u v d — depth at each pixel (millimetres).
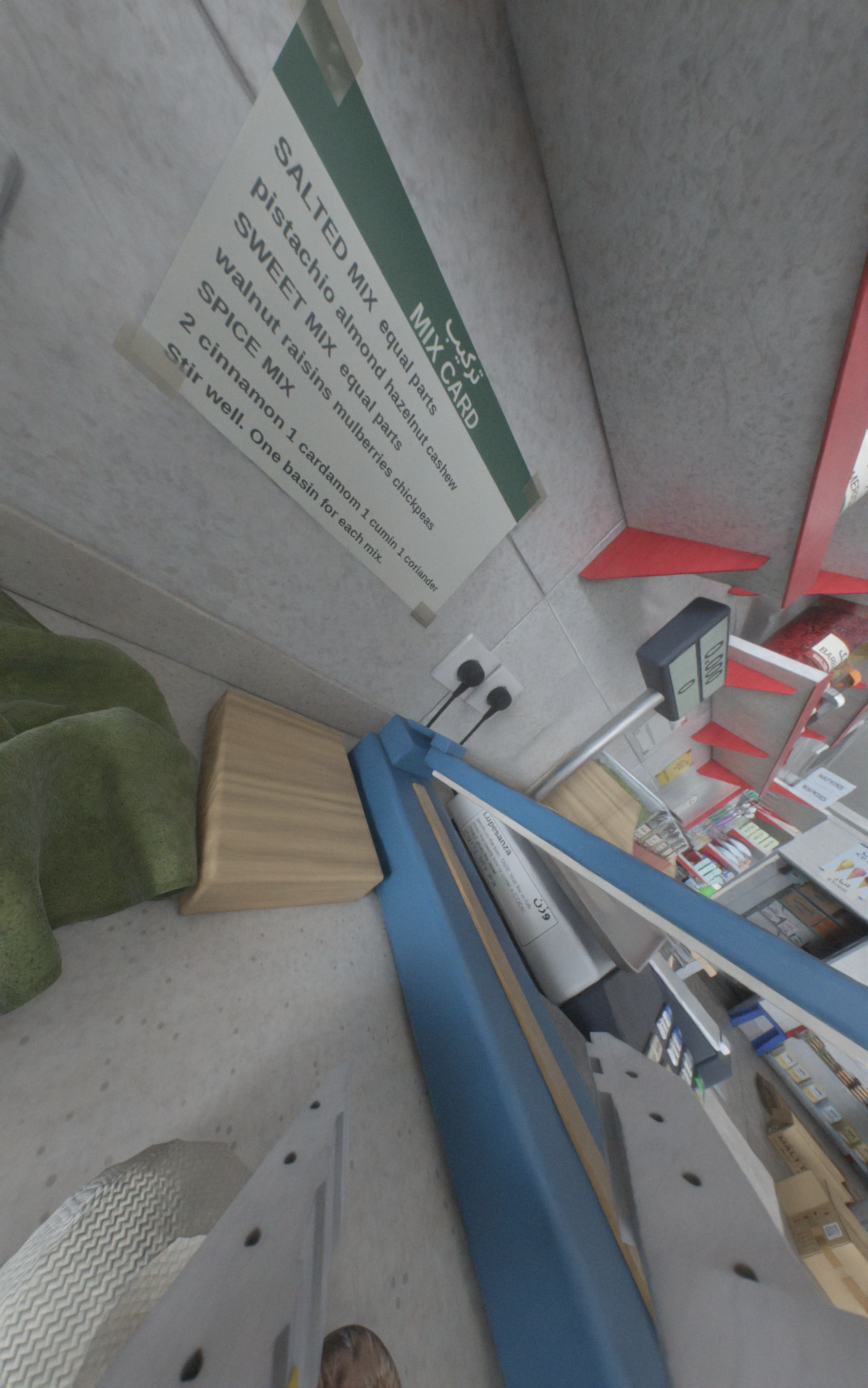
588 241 222
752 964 140
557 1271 123
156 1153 86
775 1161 2225
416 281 220
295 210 186
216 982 153
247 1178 91
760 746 927
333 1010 180
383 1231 133
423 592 365
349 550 308
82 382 195
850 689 920
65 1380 57
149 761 176
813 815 2036
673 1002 403
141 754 173
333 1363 88
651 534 391
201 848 174
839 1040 125
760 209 161
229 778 203
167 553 259
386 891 247
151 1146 93
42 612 235
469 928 221
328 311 213
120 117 154
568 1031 271
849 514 447
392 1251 131
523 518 362
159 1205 76
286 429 240
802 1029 3830
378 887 254
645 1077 59
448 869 257
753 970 140
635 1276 131
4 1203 88
